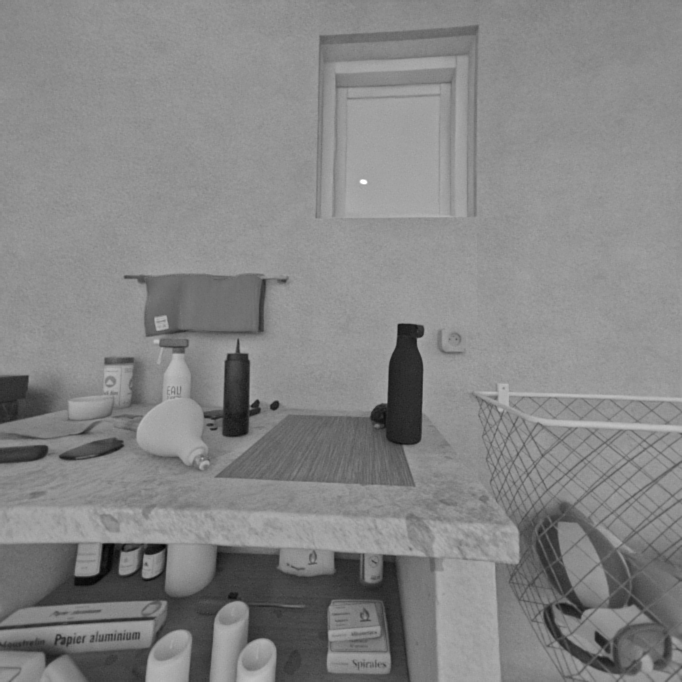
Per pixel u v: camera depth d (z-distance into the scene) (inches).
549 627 28.58
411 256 38.44
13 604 29.83
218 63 41.45
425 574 17.43
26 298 41.23
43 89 42.67
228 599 29.42
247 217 40.04
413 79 44.98
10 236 41.83
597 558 27.97
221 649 22.68
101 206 41.35
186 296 37.16
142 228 40.84
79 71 42.52
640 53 38.12
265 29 41.30
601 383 36.23
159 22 42.23
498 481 36.31
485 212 38.18
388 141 45.94
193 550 31.75
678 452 35.37
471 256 37.98
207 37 41.73
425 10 40.09
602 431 35.93
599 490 35.61
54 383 40.35
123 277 40.62
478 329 37.44
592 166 37.70
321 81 42.93
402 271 38.40
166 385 34.26
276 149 40.32
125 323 40.25
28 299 41.21
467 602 14.73
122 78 42.14
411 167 45.51
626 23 38.42
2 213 42.07
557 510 35.75
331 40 41.41
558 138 38.14
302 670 24.73
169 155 41.18
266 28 41.30
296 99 40.53
